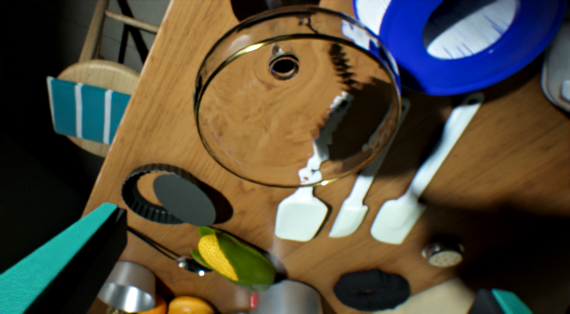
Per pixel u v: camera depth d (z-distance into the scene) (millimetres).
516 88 315
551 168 364
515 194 396
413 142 373
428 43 253
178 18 328
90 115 829
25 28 1242
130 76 745
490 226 436
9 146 1531
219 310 724
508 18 218
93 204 548
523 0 200
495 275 472
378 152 169
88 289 58
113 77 754
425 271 520
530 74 305
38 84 1400
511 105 327
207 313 676
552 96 288
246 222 513
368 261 527
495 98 325
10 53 1324
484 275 485
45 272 51
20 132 1604
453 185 402
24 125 1569
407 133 367
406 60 235
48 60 1316
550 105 320
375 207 448
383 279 524
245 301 678
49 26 1221
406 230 456
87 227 63
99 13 923
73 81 779
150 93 390
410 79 243
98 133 863
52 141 1606
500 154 364
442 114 346
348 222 455
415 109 347
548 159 358
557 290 393
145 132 430
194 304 677
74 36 1230
